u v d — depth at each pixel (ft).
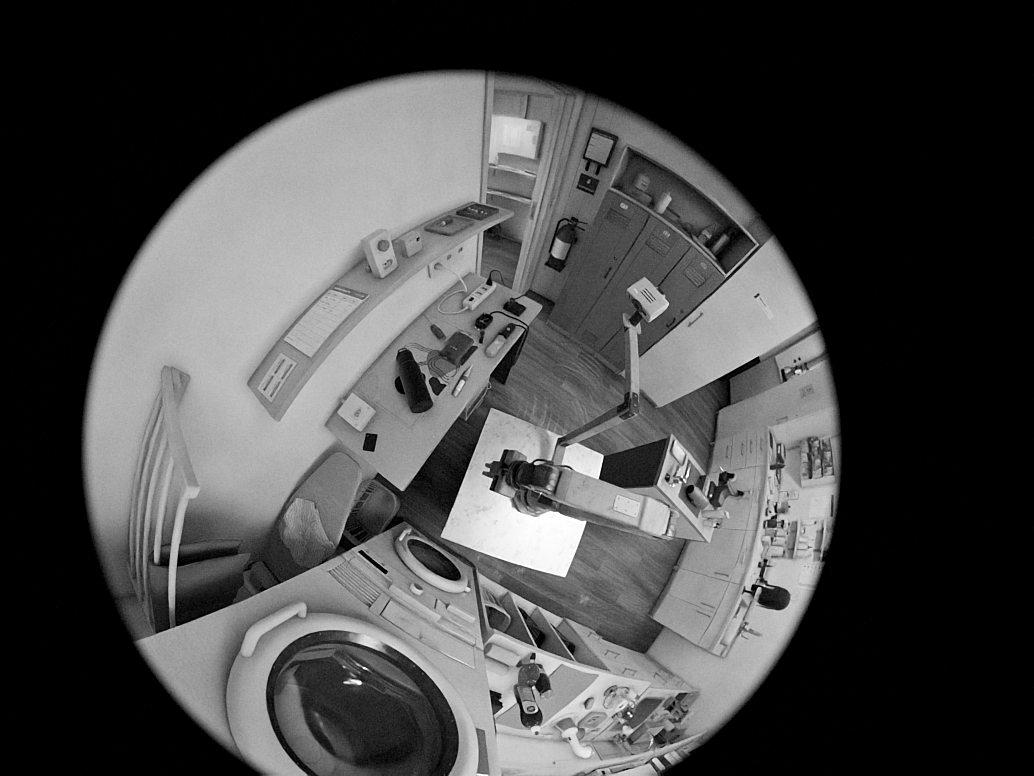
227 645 0.404
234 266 0.626
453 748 0.491
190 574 0.512
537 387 5.902
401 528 4.263
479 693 1.138
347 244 1.265
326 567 1.679
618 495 1.190
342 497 2.484
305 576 1.361
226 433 1.305
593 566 4.987
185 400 0.789
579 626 4.182
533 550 2.689
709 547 3.743
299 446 2.409
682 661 2.639
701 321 2.549
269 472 2.085
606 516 1.189
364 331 2.280
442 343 2.847
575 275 4.035
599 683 1.880
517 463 1.555
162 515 0.367
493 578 4.995
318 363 1.340
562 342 6.212
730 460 4.203
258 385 1.284
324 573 1.576
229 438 1.359
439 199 1.496
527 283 6.076
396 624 1.570
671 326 3.261
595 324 4.962
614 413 1.517
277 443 2.019
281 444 2.088
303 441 2.436
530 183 4.336
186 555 0.573
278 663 0.514
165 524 0.772
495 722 1.776
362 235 1.299
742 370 4.559
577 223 3.231
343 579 1.733
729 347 2.301
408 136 0.590
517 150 2.950
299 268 1.087
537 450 2.932
